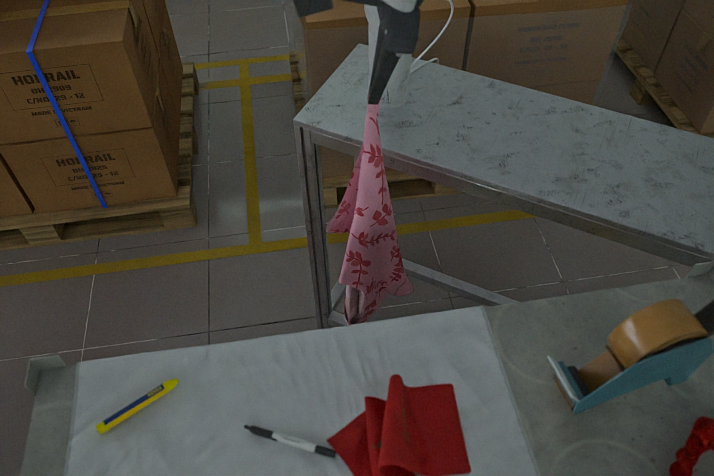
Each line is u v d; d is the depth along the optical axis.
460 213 2.364
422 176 1.249
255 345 0.836
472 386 0.795
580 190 1.153
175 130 2.416
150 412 0.777
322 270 1.702
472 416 0.768
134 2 1.973
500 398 0.783
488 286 2.138
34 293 2.143
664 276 2.156
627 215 1.111
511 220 2.337
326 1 0.743
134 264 2.221
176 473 0.726
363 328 0.851
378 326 0.853
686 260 1.092
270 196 2.437
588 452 0.737
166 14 2.539
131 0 1.927
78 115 1.925
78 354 1.982
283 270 2.195
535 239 2.274
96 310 2.094
